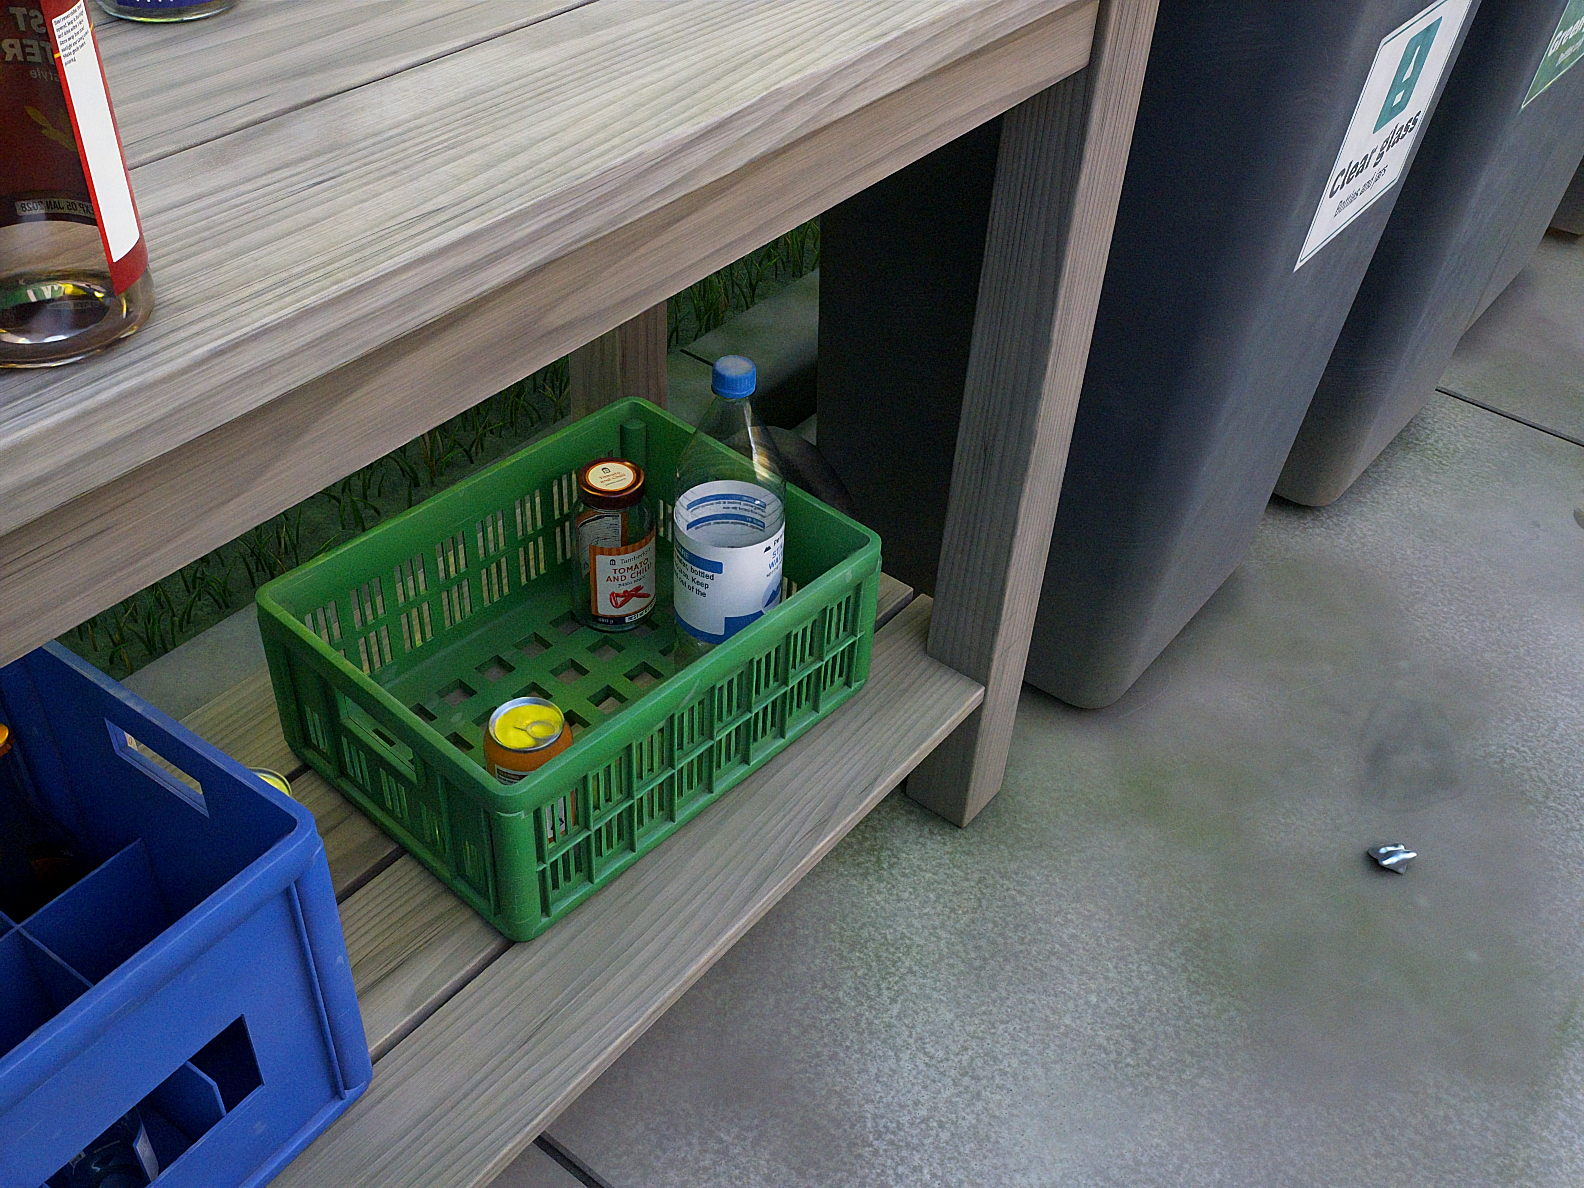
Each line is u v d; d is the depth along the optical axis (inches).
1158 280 50.30
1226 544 65.34
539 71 27.61
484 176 24.40
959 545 52.01
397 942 45.19
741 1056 51.49
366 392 24.96
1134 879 58.05
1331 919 57.10
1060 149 42.21
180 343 20.33
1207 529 60.66
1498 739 64.72
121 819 41.59
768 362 76.78
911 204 54.88
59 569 21.75
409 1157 40.16
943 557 52.77
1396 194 58.39
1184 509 56.03
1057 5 34.50
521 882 43.03
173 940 32.14
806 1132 49.52
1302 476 74.11
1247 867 58.78
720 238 30.81
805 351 78.16
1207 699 65.66
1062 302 44.82
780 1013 52.83
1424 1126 50.82
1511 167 66.86
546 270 27.13
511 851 42.12
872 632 52.09
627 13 29.92
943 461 60.68
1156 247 49.69
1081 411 55.13
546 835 43.30
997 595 52.06
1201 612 69.95
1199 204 47.94
